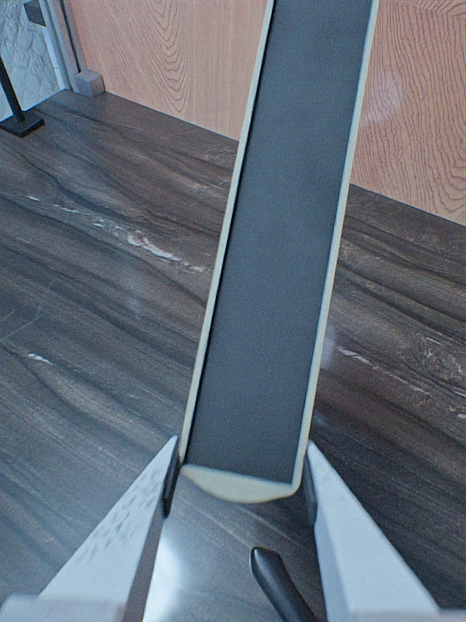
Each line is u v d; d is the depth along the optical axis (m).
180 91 0.852
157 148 0.841
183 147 0.843
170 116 0.906
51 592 0.103
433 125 0.640
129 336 0.591
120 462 0.493
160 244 0.692
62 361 0.569
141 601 0.118
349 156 0.181
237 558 0.438
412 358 0.571
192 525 0.455
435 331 0.596
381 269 0.661
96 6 0.828
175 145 0.846
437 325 0.602
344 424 0.519
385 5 0.574
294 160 0.184
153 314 0.612
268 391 0.172
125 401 0.536
